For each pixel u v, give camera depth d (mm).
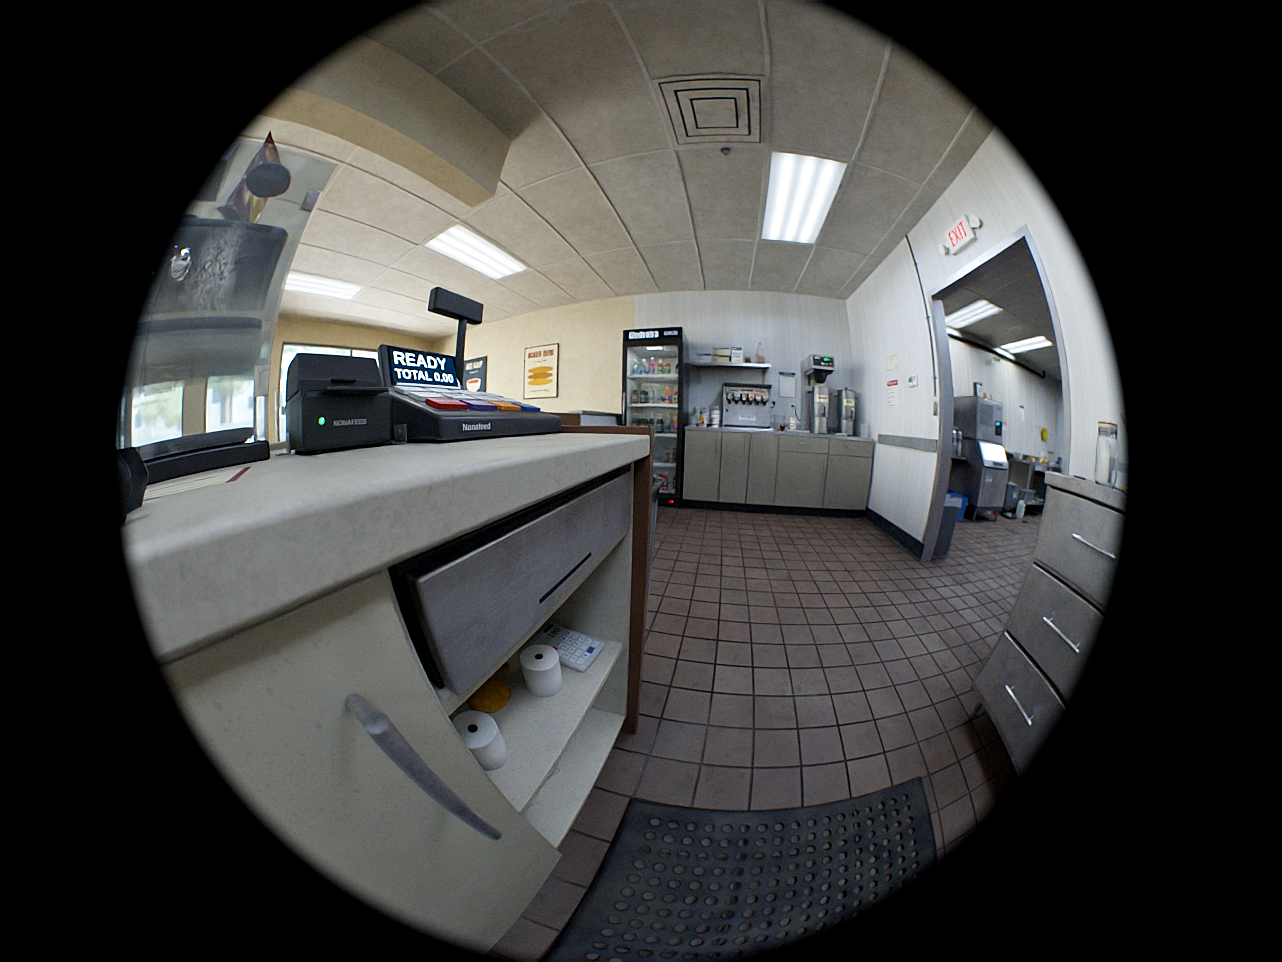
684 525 2671
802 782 382
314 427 190
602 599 595
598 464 310
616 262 2780
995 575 834
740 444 2911
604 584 588
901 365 1796
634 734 670
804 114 539
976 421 1827
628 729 670
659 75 510
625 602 579
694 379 3628
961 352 2117
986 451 1722
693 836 292
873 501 2412
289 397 205
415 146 503
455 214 1588
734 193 1473
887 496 2126
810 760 447
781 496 2835
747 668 927
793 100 467
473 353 4723
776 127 723
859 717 529
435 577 143
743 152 1023
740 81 450
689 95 626
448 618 149
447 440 331
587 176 1408
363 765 51
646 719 731
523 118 780
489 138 807
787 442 2746
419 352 488
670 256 2601
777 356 3239
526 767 268
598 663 528
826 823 208
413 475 111
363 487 86
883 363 2130
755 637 1110
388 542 95
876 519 2288
